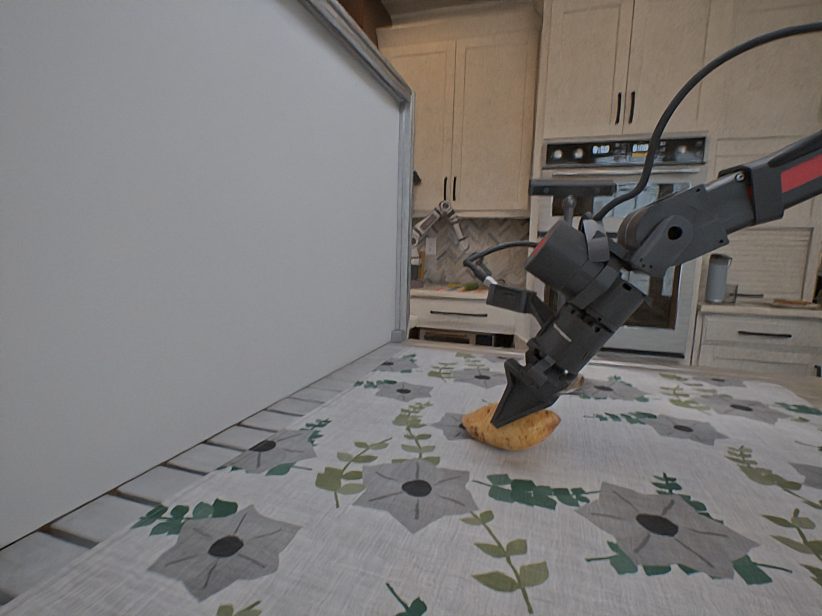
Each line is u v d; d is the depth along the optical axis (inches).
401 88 36.62
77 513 13.99
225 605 10.51
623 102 83.65
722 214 15.24
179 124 17.03
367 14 101.22
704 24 78.66
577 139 87.52
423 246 123.95
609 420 22.98
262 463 17.46
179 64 16.85
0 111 11.59
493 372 31.67
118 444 15.49
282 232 23.96
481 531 13.54
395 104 38.73
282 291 24.34
